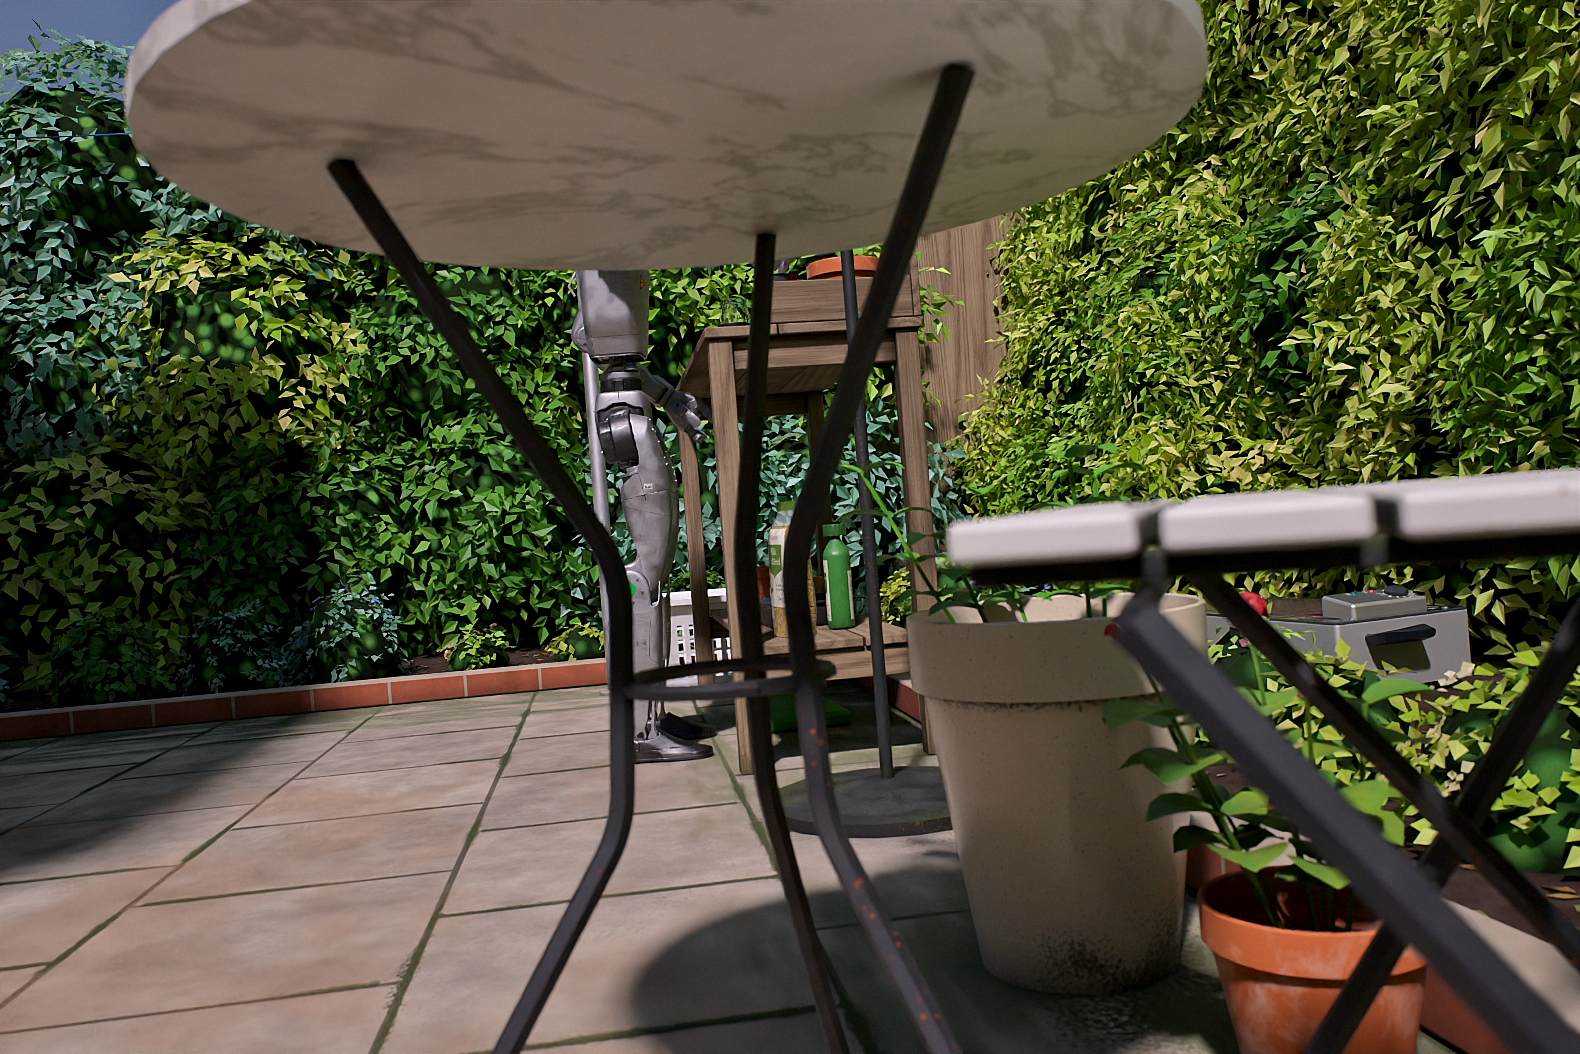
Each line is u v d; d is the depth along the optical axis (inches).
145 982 55.34
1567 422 92.02
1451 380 95.68
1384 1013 34.50
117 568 172.29
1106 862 45.13
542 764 101.01
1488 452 96.61
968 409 222.90
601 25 20.72
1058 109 27.08
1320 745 36.44
